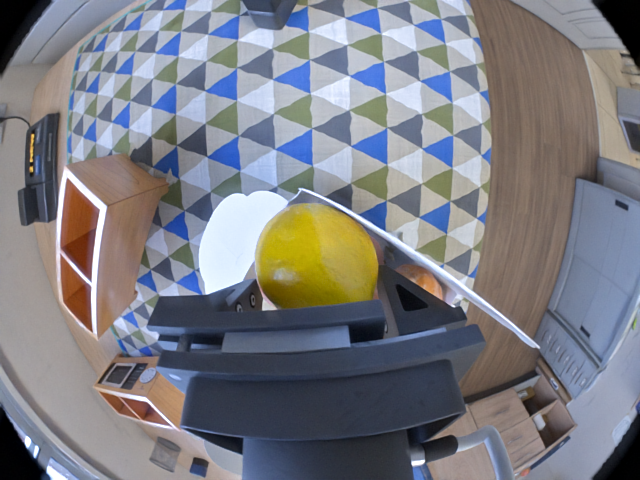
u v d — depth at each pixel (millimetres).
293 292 108
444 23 169
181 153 221
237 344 74
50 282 283
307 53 190
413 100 206
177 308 85
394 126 215
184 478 553
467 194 232
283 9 146
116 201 146
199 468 451
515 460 741
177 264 262
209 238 172
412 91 202
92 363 357
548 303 1208
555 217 1001
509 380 1479
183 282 269
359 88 203
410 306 118
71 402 250
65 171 123
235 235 161
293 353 68
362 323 77
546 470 636
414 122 213
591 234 820
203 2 158
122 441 363
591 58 533
